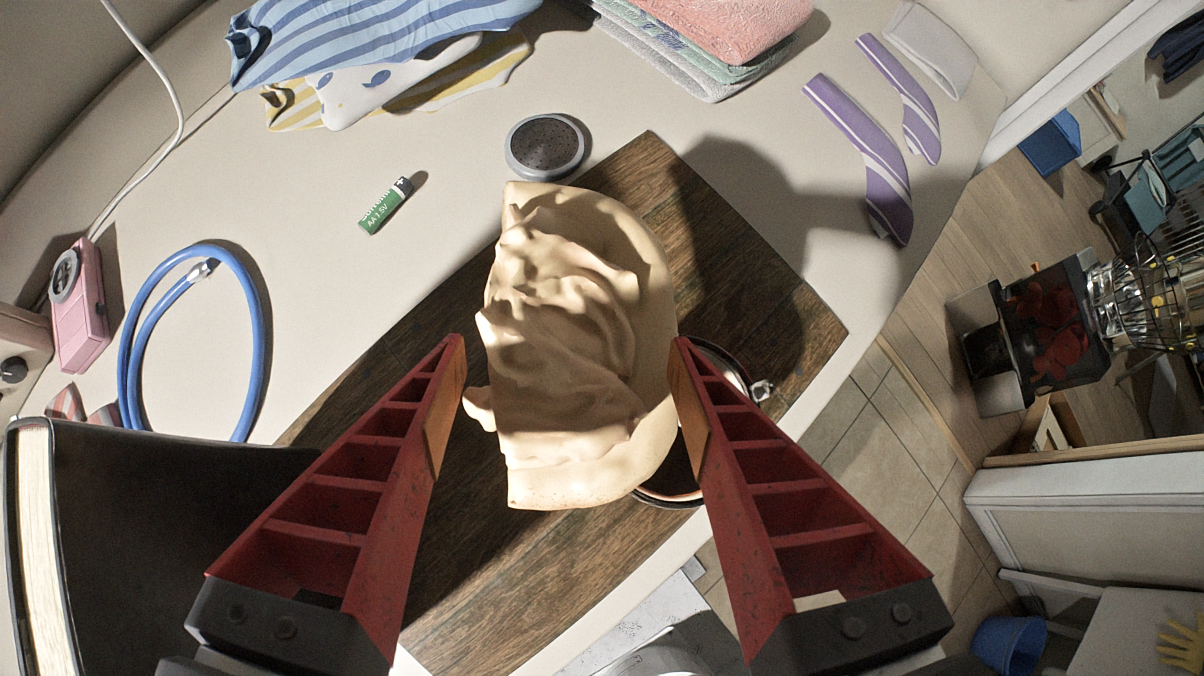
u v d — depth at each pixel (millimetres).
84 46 178
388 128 340
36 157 195
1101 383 1512
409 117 345
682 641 435
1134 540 621
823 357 332
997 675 1119
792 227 357
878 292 354
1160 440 588
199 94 316
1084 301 908
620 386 148
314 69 264
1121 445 712
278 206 316
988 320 1233
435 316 308
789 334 332
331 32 268
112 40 198
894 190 366
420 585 267
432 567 271
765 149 373
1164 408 1589
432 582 268
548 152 336
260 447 202
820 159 379
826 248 357
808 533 82
